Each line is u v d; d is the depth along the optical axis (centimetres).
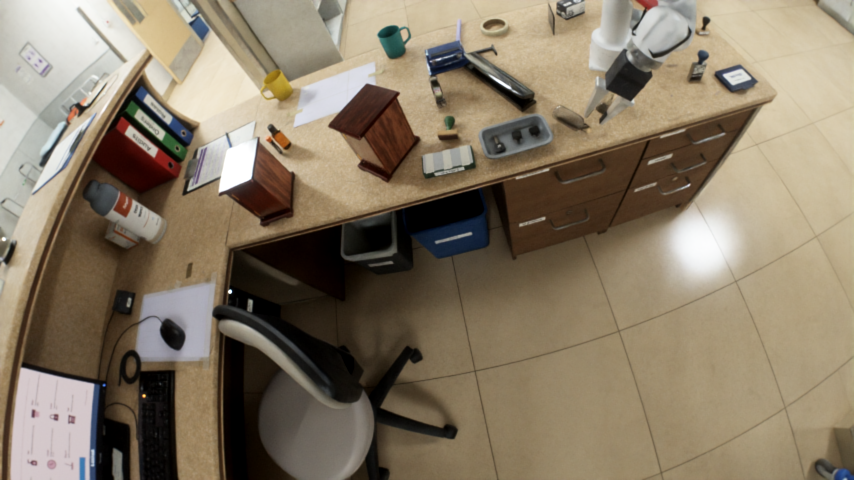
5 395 23.2
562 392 106.0
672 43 46.6
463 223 118.4
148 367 62.3
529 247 125.8
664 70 80.8
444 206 146.8
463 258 145.7
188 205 92.9
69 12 194.8
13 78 206.6
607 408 98.4
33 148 252.6
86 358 62.0
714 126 80.3
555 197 95.2
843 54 154.3
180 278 76.9
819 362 77.6
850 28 162.4
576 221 105.5
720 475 70.6
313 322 142.0
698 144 86.8
